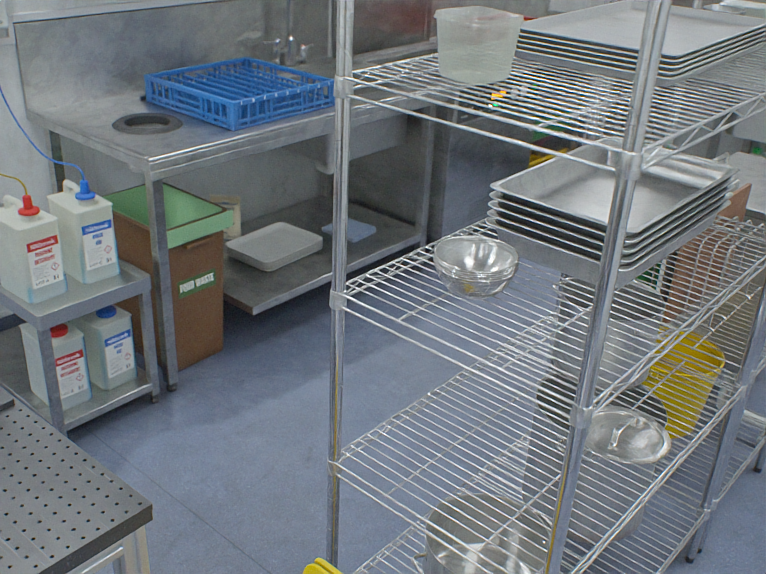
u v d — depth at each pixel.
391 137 3.566
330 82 3.109
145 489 2.513
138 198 3.140
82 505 1.308
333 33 3.903
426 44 4.271
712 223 1.900
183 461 2.635
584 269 1.614
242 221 3.907
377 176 3.983
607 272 1.155
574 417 1.271
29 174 3.027
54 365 2.529
